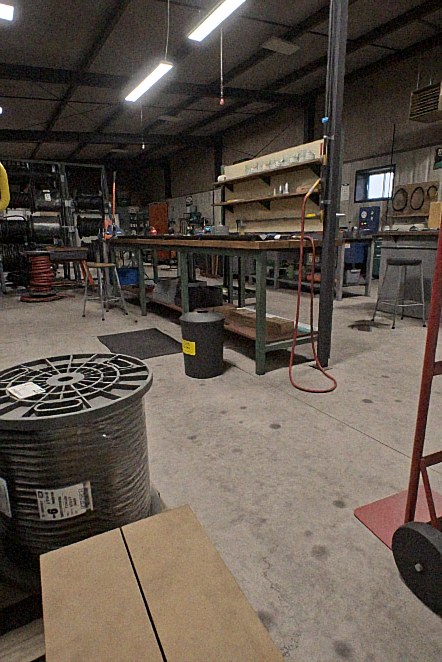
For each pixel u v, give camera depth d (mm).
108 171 20237
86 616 599
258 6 5448
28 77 6466
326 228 2510
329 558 1145
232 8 2909
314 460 1637
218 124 12152
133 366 1125
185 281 3463
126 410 953
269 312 4675
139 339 3521
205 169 14648
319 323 2685
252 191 3524
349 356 2991
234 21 5844
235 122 12137
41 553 921
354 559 1140
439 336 3518
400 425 1921
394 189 7790
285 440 1797
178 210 16473
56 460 861
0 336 3729
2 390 954
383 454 1674
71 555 714
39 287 5784
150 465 1617
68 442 860
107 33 5538
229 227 3937
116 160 16043
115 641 562
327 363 2745
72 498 899
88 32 5785
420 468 1052
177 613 602
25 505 890
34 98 8221
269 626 950
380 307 4616
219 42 6485
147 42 6277
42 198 6509
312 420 1984
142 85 4392
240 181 3572
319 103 9524
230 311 3338
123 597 630
